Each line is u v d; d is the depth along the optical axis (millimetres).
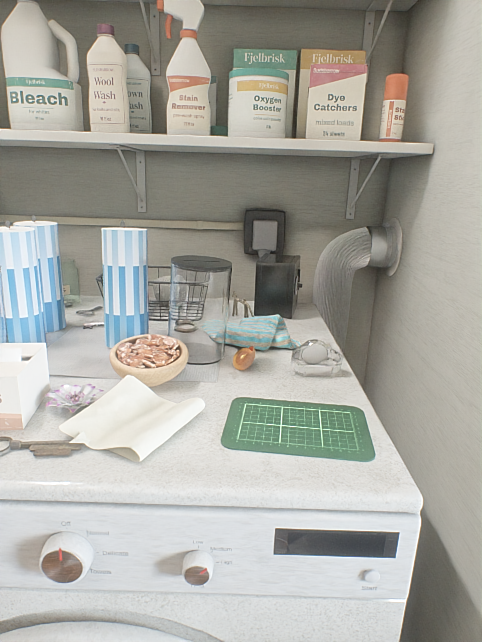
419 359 1013
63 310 928
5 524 482
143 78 1117
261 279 1025
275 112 991
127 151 1254
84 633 503
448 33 920
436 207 950
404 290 1119
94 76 980
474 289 786
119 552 492
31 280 792
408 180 1116
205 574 476
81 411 581
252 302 1169
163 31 1169
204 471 501
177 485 478
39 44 981
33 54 983
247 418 608
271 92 974
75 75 1038
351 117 996
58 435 560
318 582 502
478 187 784
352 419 614
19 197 1292
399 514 482
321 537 483
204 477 491
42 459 513
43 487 473
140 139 964
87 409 584
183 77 982
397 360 1152
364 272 1347
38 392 626
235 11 1155
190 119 1007
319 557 492
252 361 750
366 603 515
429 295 971
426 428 964
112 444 525
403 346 1113
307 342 767
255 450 539
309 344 767
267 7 1152
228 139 963
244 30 1167
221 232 1316
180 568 498
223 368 768
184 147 1039
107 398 605
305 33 1168
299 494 474
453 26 899
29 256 781
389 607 517
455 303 853
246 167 1264
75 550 468
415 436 1022
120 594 514
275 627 527
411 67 1120
